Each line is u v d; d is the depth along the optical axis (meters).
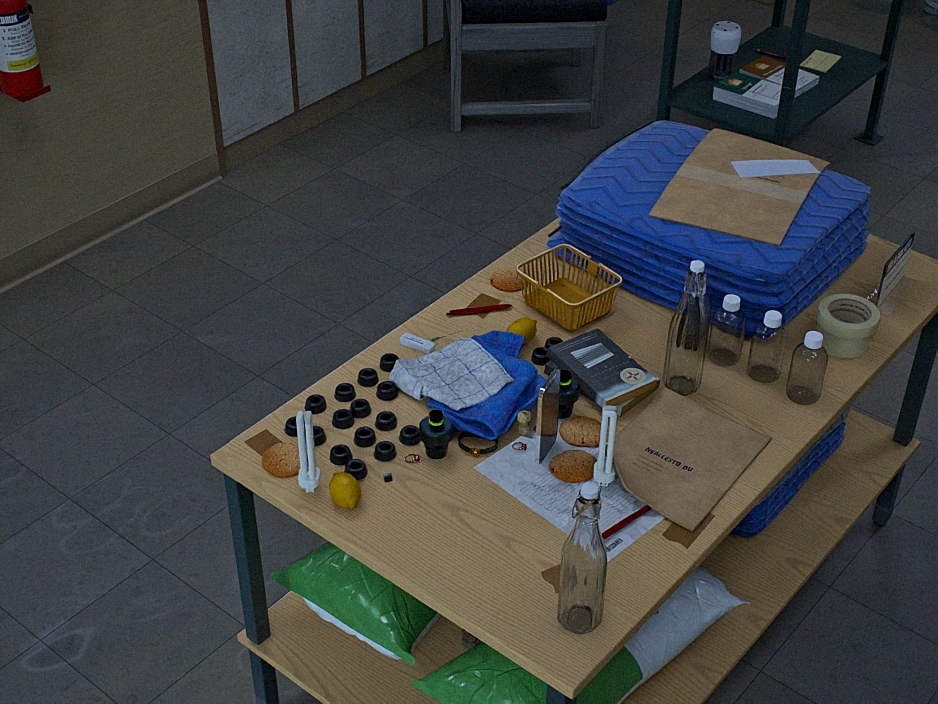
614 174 2.701
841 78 4.344
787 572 2.681
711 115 4.133
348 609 2.395
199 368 3.595
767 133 4.045
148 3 3.876
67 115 3.809
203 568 3.022
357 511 2.158
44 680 2.770
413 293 3.881
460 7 4.375
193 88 4.144
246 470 2.232
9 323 3.746
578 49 5.024
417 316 2.580
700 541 2.113
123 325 3.744
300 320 3.771
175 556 3.050
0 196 3.740
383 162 4.480
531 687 2.204
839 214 2.581
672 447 2.282
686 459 2.258
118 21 3.818
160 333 3.716
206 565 3.029
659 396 2.381
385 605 2.370
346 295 3.869
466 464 2.249
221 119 4.290
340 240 4.099
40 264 3.943
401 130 4.657
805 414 2.361
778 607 2.607
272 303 3.834
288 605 2.599
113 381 3.547
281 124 4.537
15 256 3.860
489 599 2.013
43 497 3.198
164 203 4.234
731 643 2.535
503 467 2.243
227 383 3.546
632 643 2.317
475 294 2.640
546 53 5.156
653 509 2.168
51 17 3.637
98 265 3.978
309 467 2.154
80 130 3.867
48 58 3.683
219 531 3.114
